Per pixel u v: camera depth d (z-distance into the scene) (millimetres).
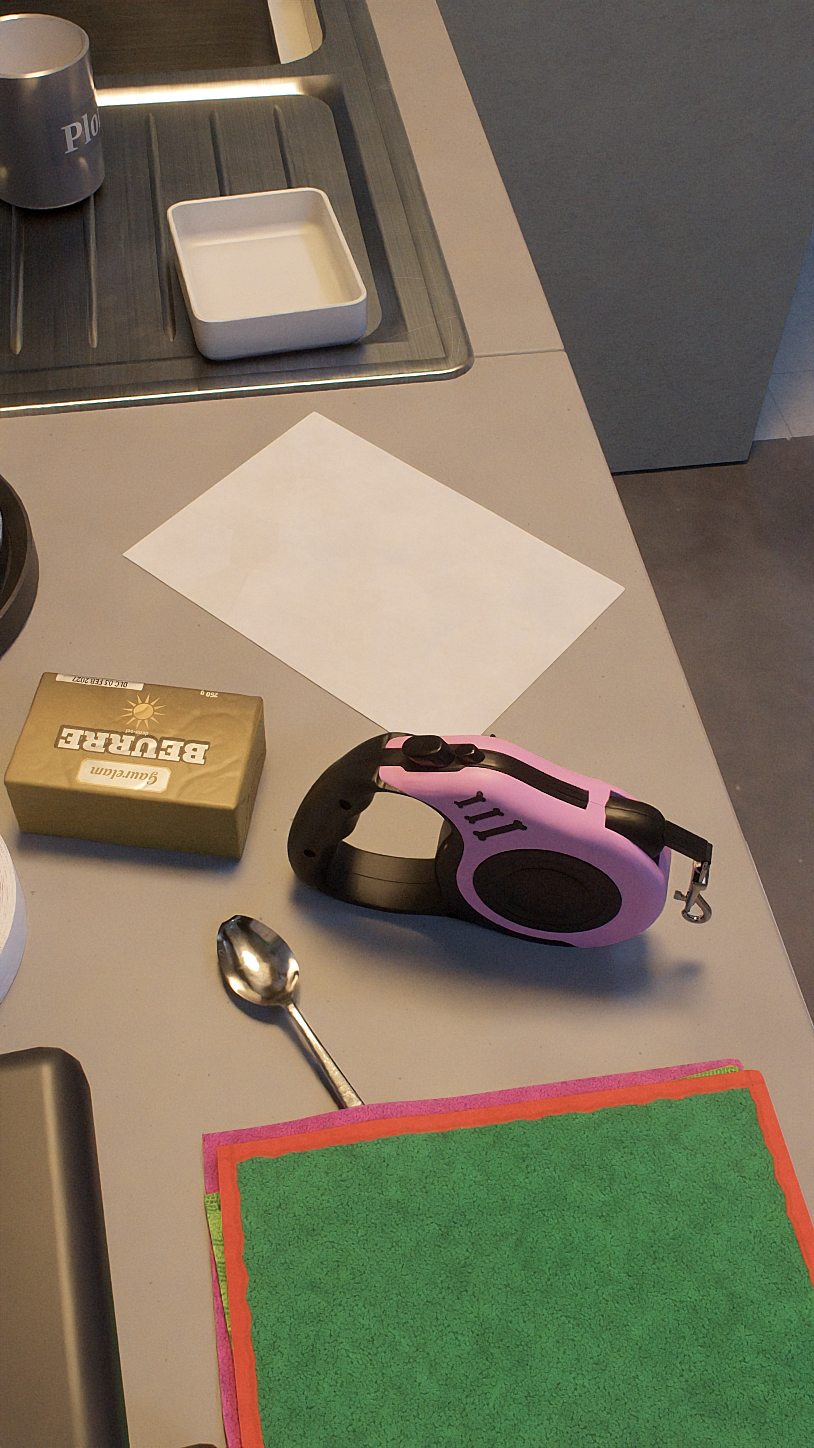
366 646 693
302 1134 536
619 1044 568
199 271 875
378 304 869
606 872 538
